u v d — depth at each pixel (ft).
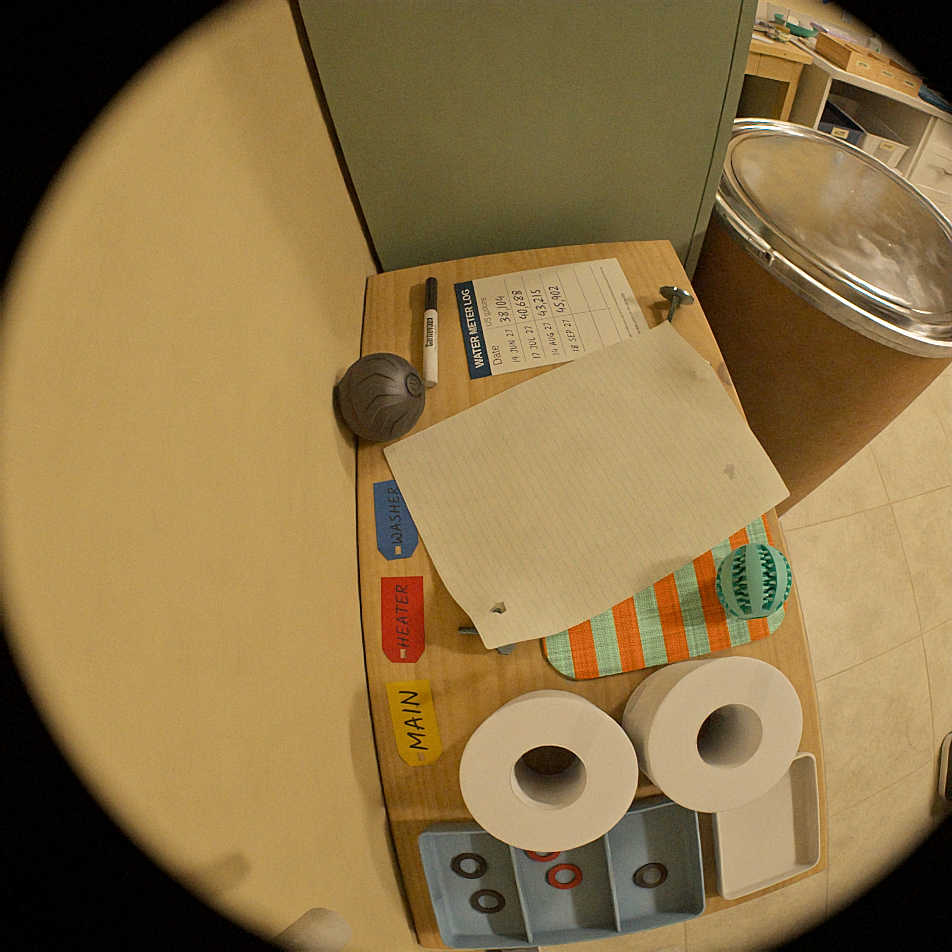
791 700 0.769
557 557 1.245
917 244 1.792
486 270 1.685
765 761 0.723
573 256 1.701
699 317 1.566
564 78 1.195
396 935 0.715
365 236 1.737
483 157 1.461
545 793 0.842
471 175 1.526
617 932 0.740
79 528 0.349
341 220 1.427
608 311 1.578
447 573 1.232
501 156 1.467
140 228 0.455
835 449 2.528
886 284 1.644
